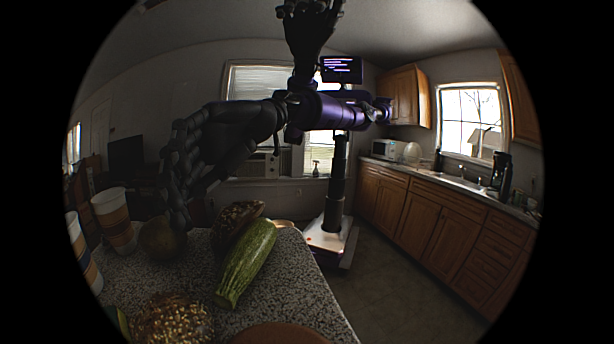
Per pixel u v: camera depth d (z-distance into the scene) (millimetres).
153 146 1255
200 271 157
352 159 2042
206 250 204
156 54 846
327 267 1138
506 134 368
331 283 1023
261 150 1748
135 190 935
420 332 377
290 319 114
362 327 584
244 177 1593
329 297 147
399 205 1330
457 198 708
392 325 534
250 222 232
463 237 598
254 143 309
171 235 153
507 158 304
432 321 413
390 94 1615
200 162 241
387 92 1655
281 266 200
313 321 112
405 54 1228
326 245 1144
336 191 1253
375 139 1907
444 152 1256
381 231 1590
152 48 680
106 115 704
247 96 1514
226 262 145
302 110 418
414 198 1146
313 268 200
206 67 1234
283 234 285
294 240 268
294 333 76
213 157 252
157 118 1189
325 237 1254
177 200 125
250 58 1347
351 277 1074
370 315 670
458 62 671
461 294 416
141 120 1090
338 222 1325
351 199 2206
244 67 1395
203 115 179
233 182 1672
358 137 1986
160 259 133
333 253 1076
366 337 497
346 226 1432
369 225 1926
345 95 1014
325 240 1211
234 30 1040
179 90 1204
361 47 1393
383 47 1254
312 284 169
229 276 128
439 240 821
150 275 105
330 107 434
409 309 617
